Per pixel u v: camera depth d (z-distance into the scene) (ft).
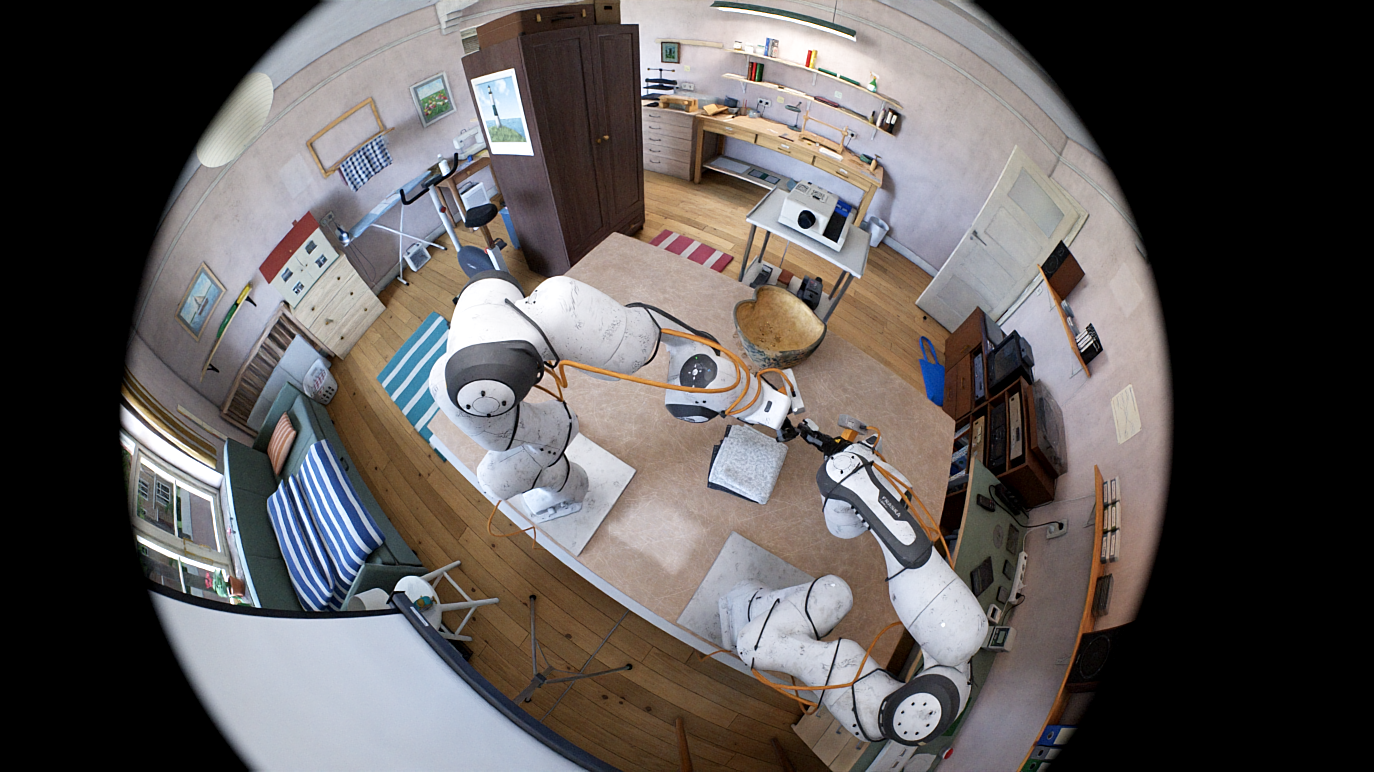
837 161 6.348
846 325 7.292
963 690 0.538
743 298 4.176
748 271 5.202
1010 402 3.416
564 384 1.312
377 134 4.711
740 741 3.825
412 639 2.276
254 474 3.646
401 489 5.792
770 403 1.842
